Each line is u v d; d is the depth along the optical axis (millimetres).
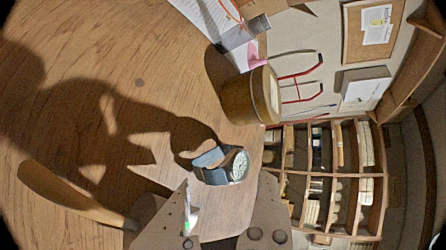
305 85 990
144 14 93
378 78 459
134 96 93
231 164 108
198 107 154
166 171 113
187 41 143
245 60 272
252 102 156
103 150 70
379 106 768
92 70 62
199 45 160
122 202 73
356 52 480
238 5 271
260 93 143
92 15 50
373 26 275
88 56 57
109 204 64
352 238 596
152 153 104
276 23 556
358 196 792
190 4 144
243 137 237
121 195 74
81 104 57
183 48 138
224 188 181
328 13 378
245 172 130
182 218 51
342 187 1116
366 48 413
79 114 56
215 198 163
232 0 256
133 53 90
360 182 841
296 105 1351
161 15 110
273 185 78
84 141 58
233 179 108
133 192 83
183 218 53
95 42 60
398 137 771
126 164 83
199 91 157
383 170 678
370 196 704
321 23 450
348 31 397
